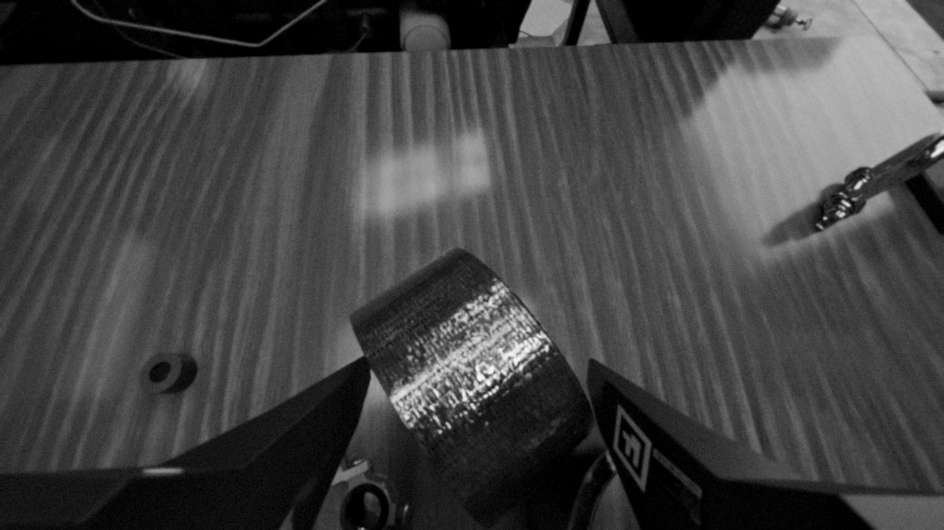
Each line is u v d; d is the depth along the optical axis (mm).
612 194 238
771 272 218
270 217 225
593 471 112
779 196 241
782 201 239
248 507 67
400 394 97
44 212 223
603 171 246
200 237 218
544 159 249
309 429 85
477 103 269
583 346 197
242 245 217
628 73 286
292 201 230
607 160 250
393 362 102
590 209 233
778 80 286
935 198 232
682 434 76
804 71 291
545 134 258
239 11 514
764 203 238
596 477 111
